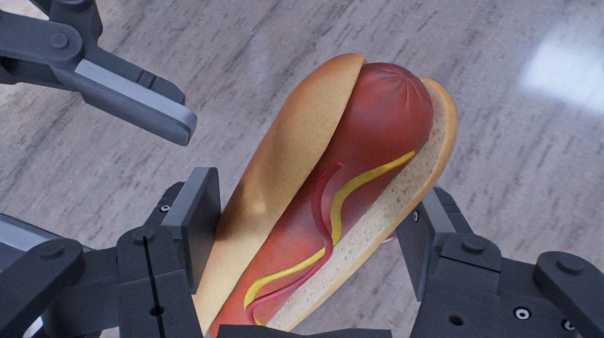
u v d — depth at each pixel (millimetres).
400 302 329
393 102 88
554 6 387
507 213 338
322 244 120
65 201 400
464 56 385
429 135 100
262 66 413
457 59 385
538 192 339
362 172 96
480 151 356
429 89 99
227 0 444
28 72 142
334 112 89
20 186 412
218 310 153
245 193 115
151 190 390
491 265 91
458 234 101
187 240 107
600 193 332
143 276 86
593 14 379
